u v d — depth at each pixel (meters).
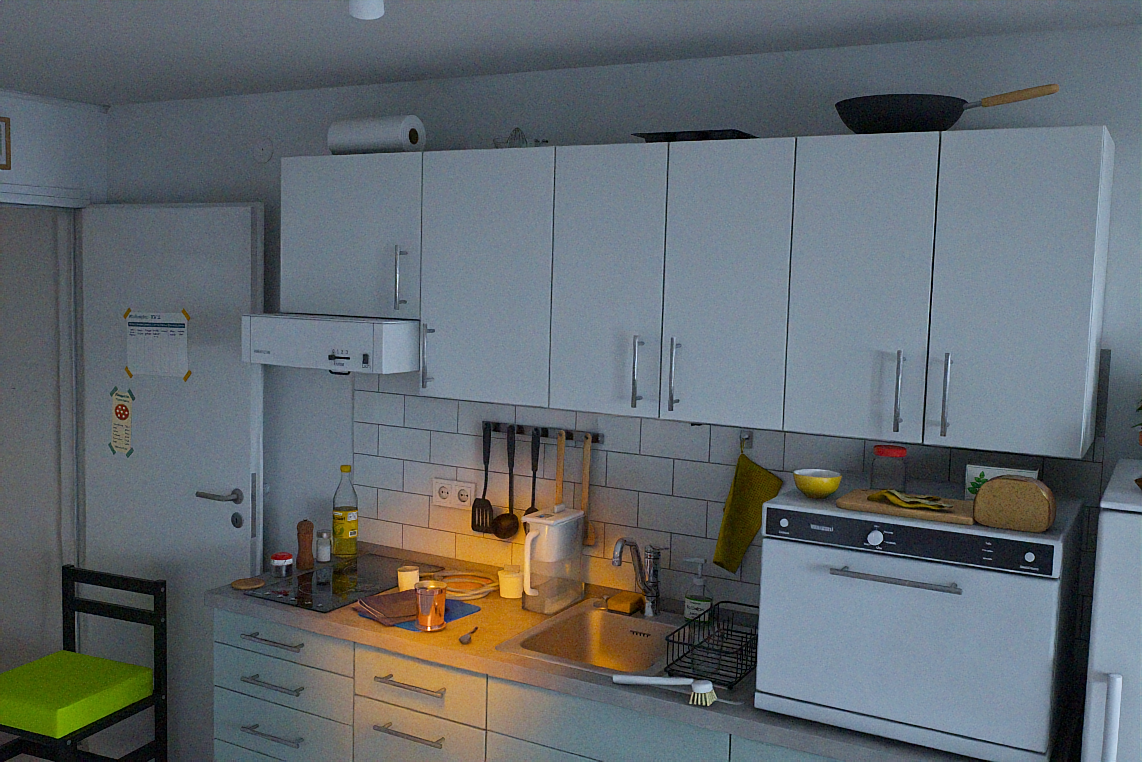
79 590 3.993
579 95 2.969
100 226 3.761
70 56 2.992
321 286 3.033
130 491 3.770
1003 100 2.271
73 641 3.761
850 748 2.082
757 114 2.725
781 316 2.383
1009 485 1.978
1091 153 2.062
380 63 2.974
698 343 2.484
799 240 2.353
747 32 2.481
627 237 2.556
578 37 2.582
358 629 2.678
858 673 2.097
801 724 2.168
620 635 2.831
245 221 3.419
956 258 2.195
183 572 3.662
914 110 2.267
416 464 3.315
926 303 2.230
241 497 3.495
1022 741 1.956
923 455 2.567
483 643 2.593
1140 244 2.324
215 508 3.567
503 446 3.153
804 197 2.342
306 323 2.873
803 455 2.712
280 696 2.866
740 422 2.446
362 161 2.933
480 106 3.130
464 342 2.805
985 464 2.241
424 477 3.303
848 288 2.307
